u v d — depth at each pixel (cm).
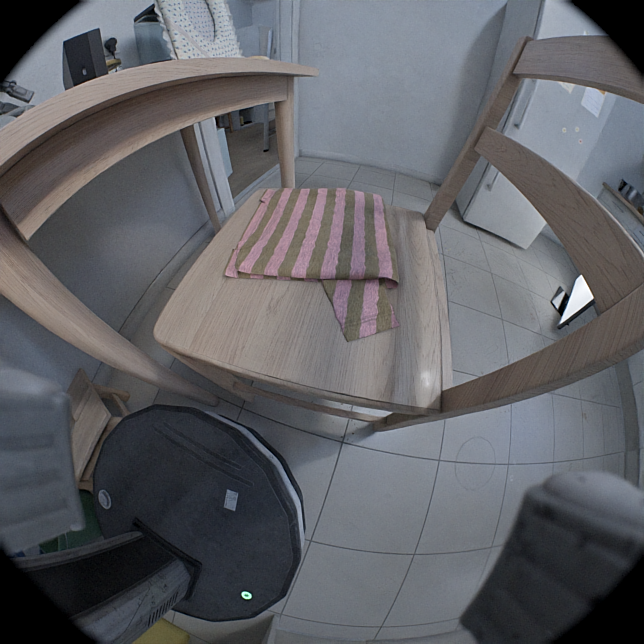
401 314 27.3
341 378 22.6
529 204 88.4
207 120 66.0
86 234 39.8
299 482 50.3
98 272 48.8
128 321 66.6
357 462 54.1
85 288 44.8
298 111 134.2
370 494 48.8
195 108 20.5
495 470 49.5
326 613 24.8
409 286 29.9
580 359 7.5
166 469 29.1
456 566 31.6
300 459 54.0
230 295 27.7
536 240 134.2
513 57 8.8
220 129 114.5
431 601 24.5
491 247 114.3
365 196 39.7
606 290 6.4
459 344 75.8
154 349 68.3
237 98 26.9
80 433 28.8
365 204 38.9
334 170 155.4
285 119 47.3
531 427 56.2
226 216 111.8
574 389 62.7
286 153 57.4
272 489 30.1
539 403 61.2
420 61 76.4
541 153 60.6
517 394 12.3
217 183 93.2
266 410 61.1
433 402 21.3
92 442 28.9
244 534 24.7
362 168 162.3
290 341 24.6
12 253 5.6
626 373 53.5
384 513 45.4
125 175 45.5
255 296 27.7
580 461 42.4
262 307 26.9
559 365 9.1
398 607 24.8
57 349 35.7
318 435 58.1
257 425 58.5
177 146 60.6
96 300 50.3
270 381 22.4
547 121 44.5
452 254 104.9
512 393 12.7
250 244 32.5
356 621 22.4
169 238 78.9
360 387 22.1
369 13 51.2
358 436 58.3
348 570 34.9
